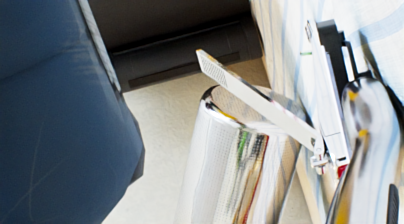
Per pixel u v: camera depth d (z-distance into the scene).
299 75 0.362
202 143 0.361
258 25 0.477
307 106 0.366
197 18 0.477
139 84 0.478
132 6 0.457
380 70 0.198
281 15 0.362
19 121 0.065
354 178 0.152
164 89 0.552
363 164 0.158
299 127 0.250
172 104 0.550
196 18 0.476
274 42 0.425
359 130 0.180
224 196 0.360
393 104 0.186
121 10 0.457
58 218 0.068
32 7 0.065
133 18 0.465
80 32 0.068
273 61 0.453
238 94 0.269
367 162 0.158
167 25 0.476
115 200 0.071
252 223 0.365
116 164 0.070
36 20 0.065
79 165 0.067
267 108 0.259
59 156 0.066
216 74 0.273
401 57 0.174
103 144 0.068
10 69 0.064
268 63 0.475
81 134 0.067
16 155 0.065
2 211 0.068
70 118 0.066
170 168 0.541
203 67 0.277
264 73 0.550
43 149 0.066
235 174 0.355
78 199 0.068
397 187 0.156
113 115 0.070
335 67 0.204
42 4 0.065
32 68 0.065
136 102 0.552
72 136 0.066
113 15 0.459
